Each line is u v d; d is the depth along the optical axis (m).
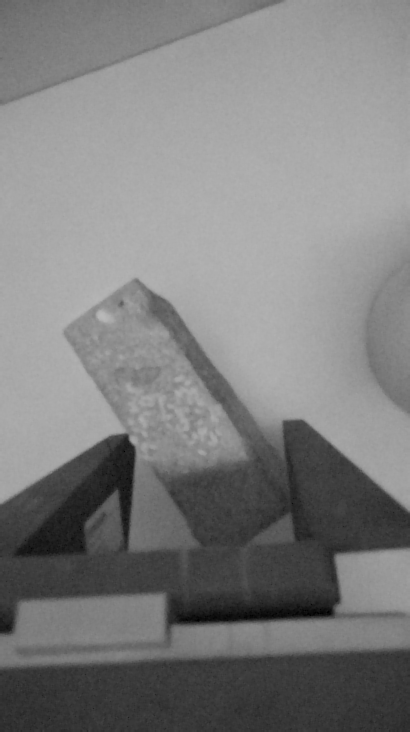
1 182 0.259
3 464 0.256
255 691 0.083
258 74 0.244
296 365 0.239
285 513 0.177
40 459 0.253
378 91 0.237
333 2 0.240
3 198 0.259
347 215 0.237
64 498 0.130
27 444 0.254
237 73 0.245
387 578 0.231
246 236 0.243
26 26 0.217
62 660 0.089
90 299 0.252
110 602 0.089
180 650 0.088
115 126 0.252
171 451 0.179
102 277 0.251
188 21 0.239
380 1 0.237
